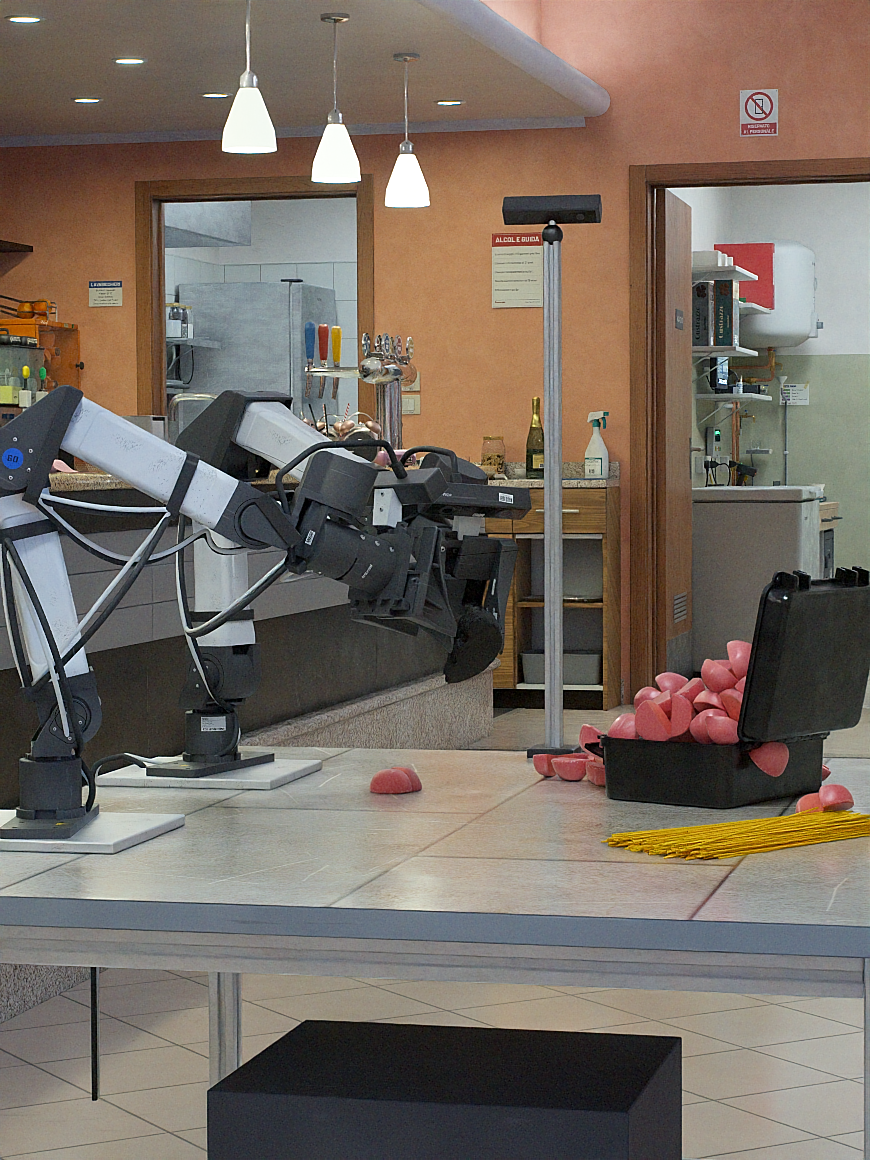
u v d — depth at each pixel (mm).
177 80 9670
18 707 5585
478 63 9289
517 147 10836
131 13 8215
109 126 10997
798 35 10545
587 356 10804
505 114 10673
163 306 11326
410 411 10983
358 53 9045
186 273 13955
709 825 2692
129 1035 5313
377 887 2412
